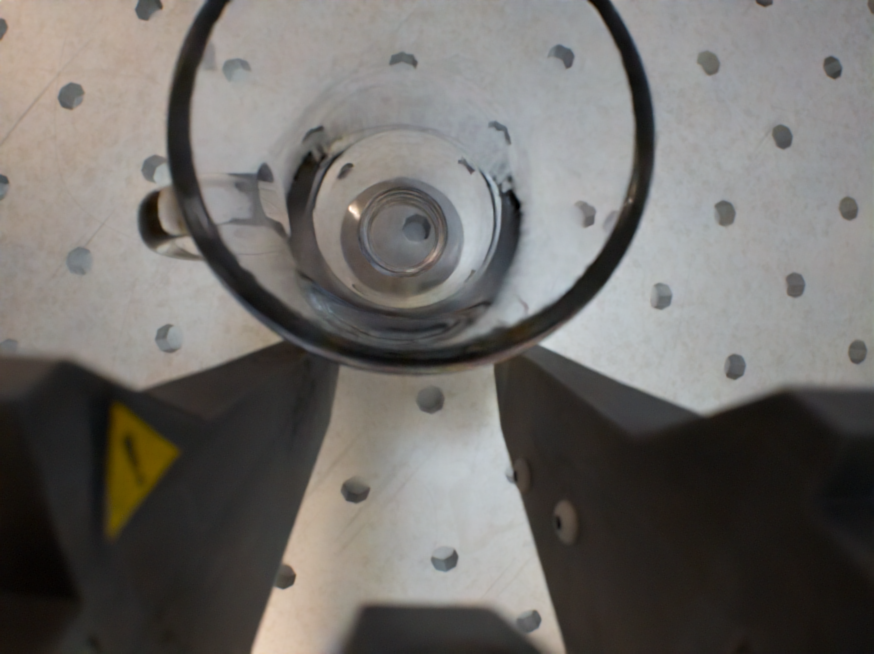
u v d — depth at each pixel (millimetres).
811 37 232
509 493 224
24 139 201
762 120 230
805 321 235
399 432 219
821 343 237
